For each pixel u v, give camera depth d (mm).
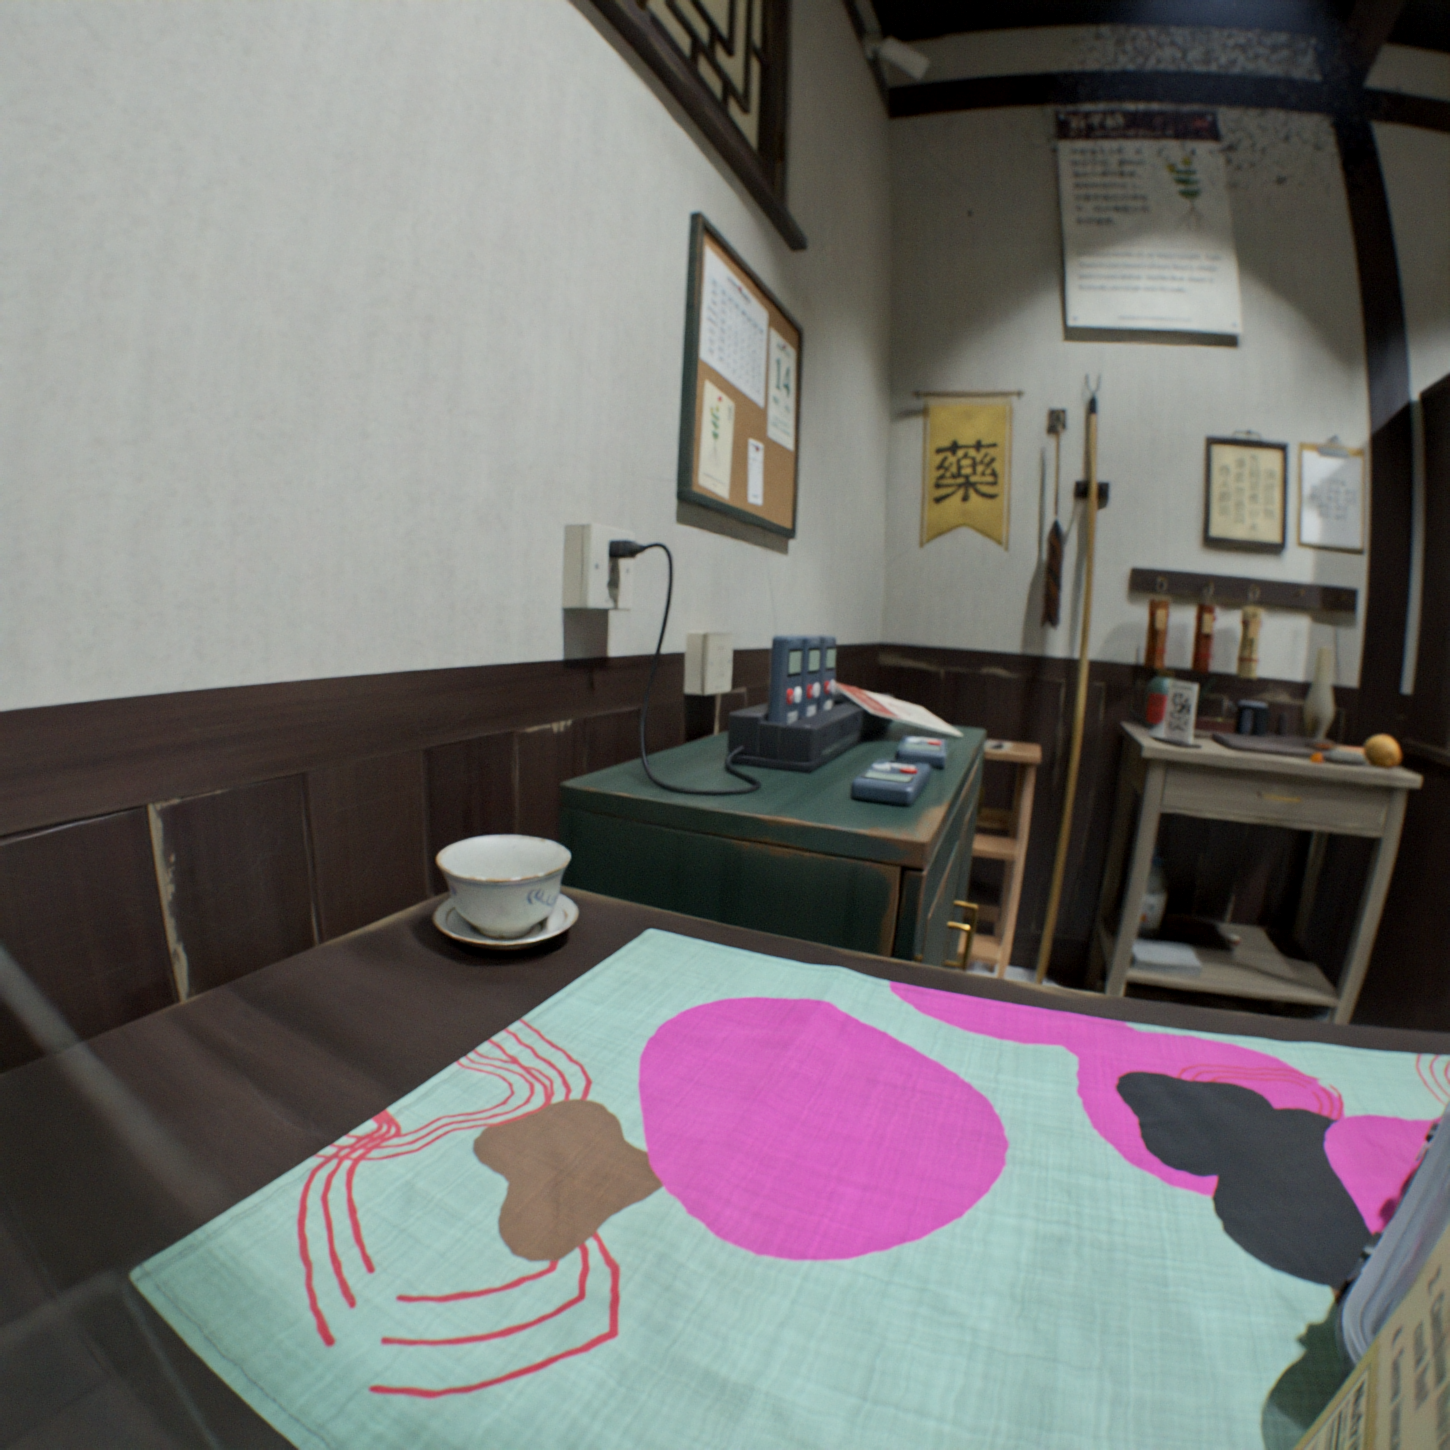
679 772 761
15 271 237
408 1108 305
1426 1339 62
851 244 1554
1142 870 1475
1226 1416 142
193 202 314
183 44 267
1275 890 1730
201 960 397
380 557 506
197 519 370
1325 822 1286
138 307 305
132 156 271
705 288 889
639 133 714
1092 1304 200
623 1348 189
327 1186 247
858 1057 372
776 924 613
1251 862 1756
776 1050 373
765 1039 387
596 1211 254
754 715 798
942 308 1919
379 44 389
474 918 467
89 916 328
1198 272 1569
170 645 365
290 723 452
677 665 969
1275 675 1675
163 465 343
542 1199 258
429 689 570
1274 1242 209
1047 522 1895
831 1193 269
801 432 1331
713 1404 172
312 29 338
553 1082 338
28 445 269
